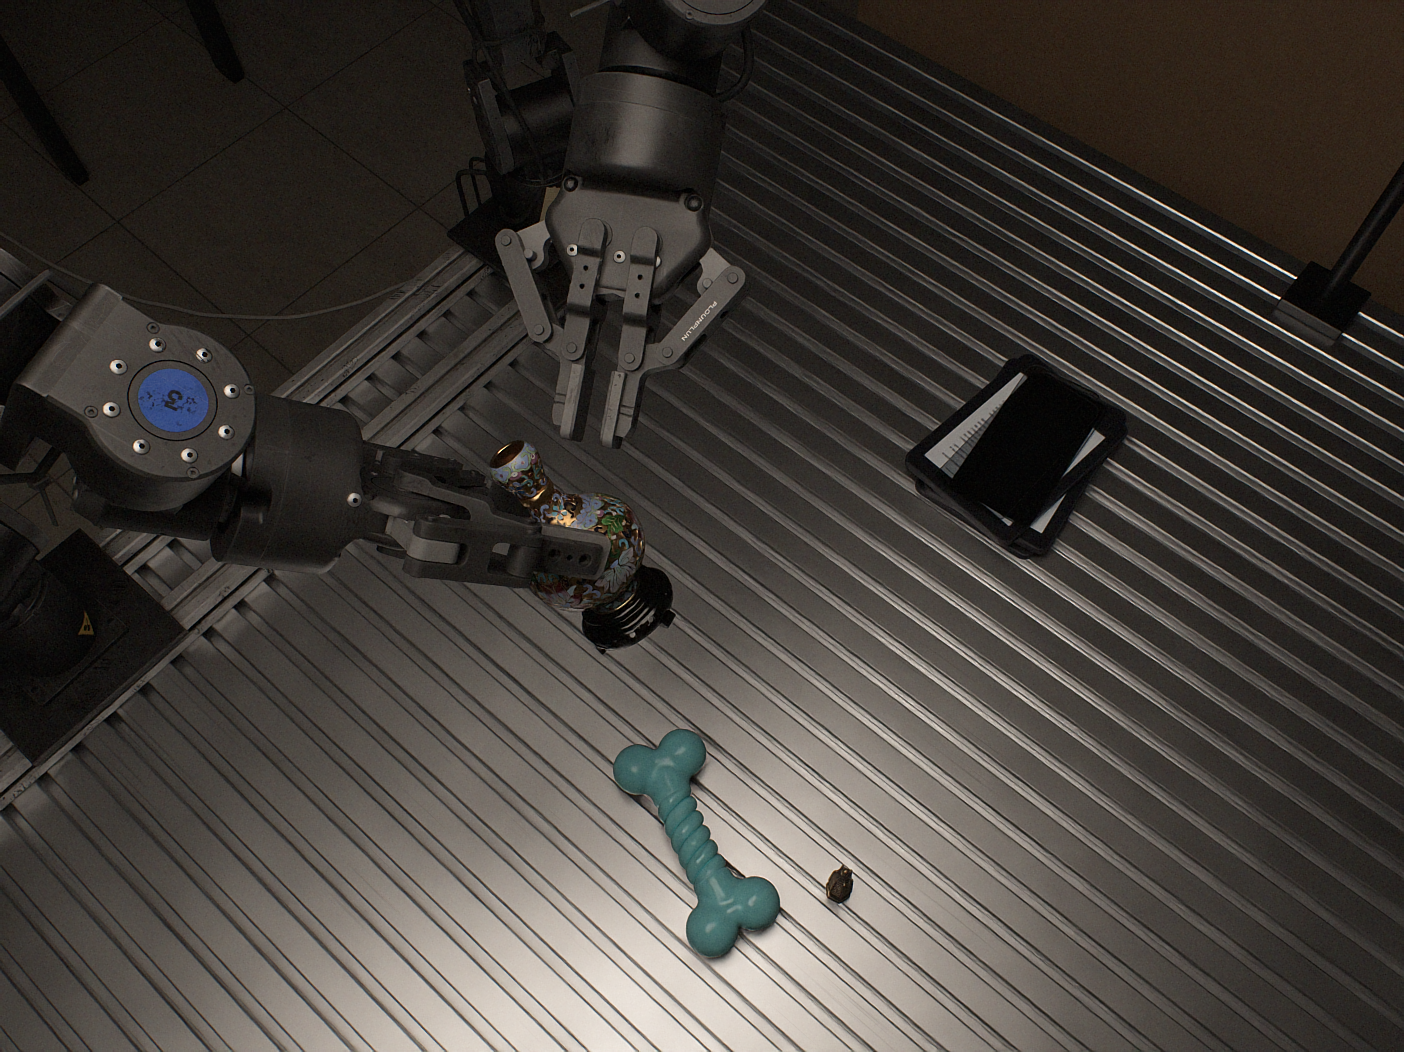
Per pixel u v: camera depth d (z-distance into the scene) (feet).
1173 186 5.063
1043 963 2.774
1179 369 3.531
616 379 1.959
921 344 3.587
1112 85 4.908
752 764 2.967
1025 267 3.705
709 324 1.938
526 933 2.821
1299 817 2.887
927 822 2.933
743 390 3.500
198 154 7.767
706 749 3.028
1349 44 4.167
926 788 2.933
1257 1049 2.645
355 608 3.227
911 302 3.652
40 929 2.826
